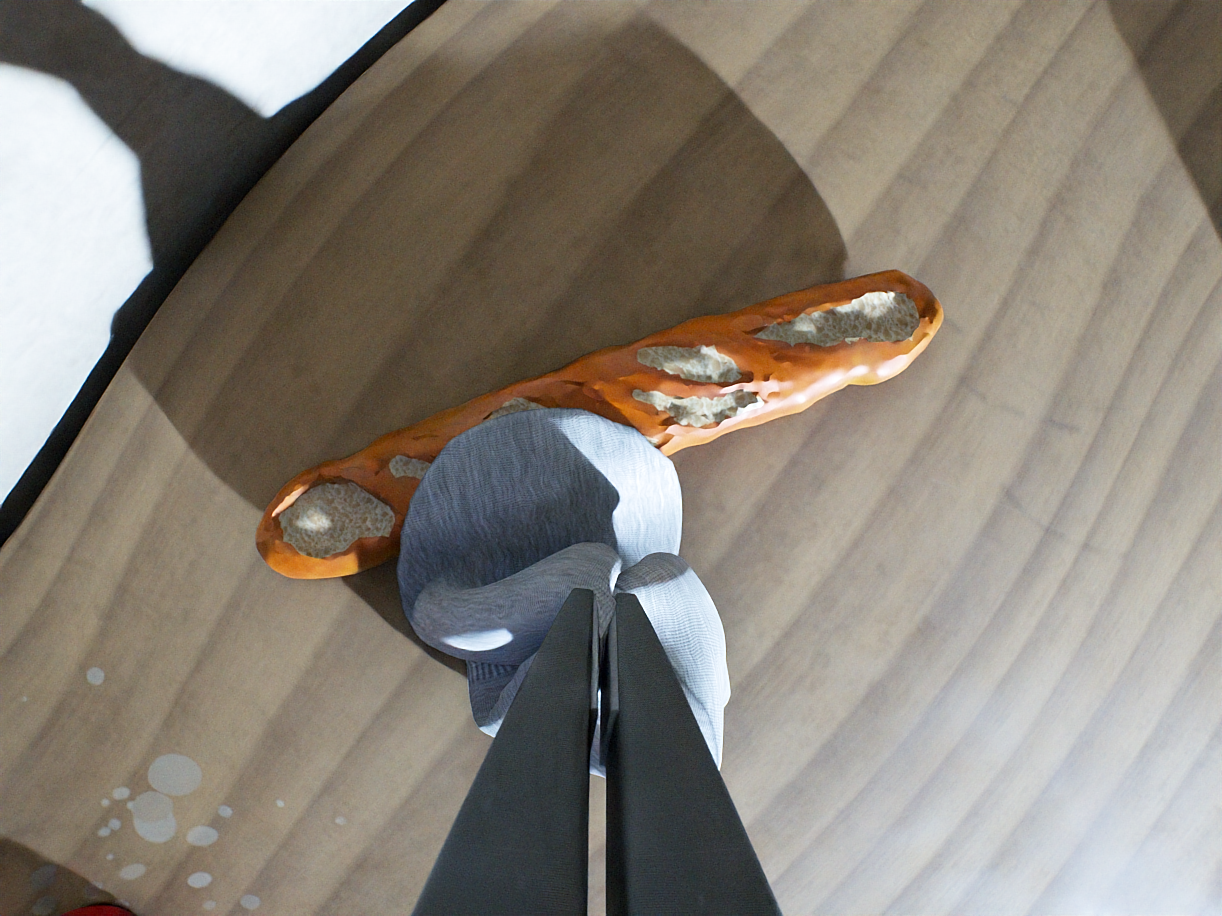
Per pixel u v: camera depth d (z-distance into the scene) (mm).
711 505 218
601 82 215
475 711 202
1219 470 238
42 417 192
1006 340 227
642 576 136
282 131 213
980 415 226
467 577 204
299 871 207
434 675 211
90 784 200
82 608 200
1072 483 230
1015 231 228
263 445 207
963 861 228
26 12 117
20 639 198
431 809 211
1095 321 231
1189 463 236
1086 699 232
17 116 126
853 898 224
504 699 177
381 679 210
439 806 211
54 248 154
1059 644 230
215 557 205
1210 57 237
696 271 218
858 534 222
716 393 193
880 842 224
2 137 127
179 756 203
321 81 208
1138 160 234
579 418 183
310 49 188
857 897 224
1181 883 237
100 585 201
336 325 209
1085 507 231
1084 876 233
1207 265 237
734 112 219
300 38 180
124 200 165
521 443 183
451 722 212
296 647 208
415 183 210
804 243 221
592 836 215
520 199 213
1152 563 235
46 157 136
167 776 202
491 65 212
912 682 224
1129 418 233
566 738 85
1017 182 228
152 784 202
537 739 84
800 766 221
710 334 193
